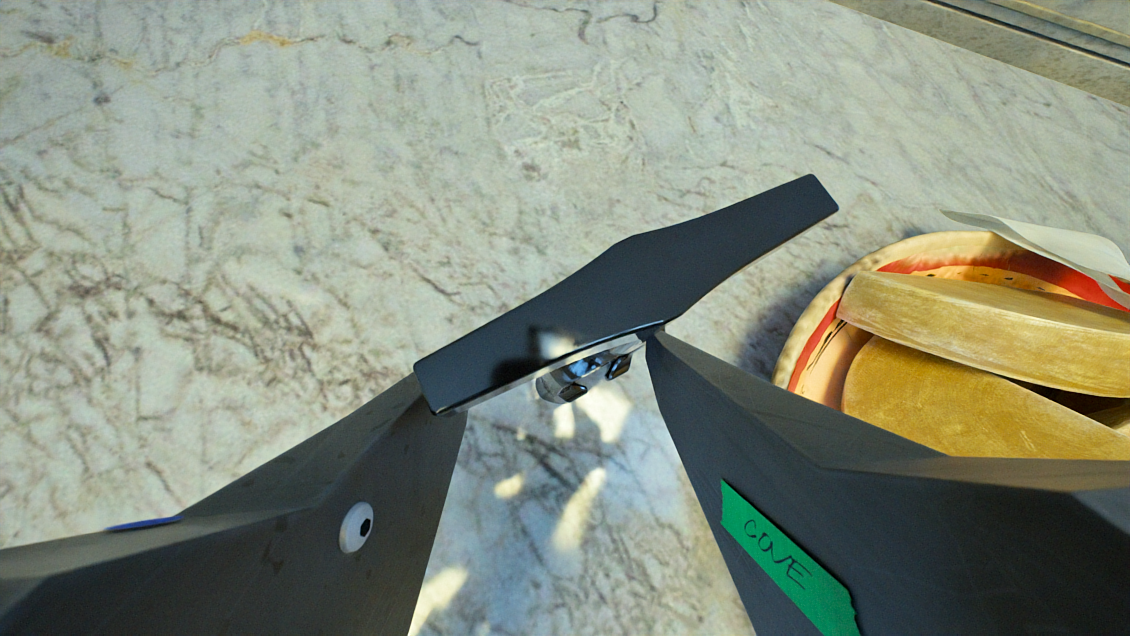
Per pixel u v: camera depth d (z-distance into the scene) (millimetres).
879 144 287
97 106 256
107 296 221
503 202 254
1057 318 143
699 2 318
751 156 277
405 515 63
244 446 203
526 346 61
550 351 61
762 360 234
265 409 209
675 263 66
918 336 162
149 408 206
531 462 210
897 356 179
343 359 219
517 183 259
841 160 280
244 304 225
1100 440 126
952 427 150
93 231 232
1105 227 278
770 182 271
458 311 231
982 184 282
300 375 215
